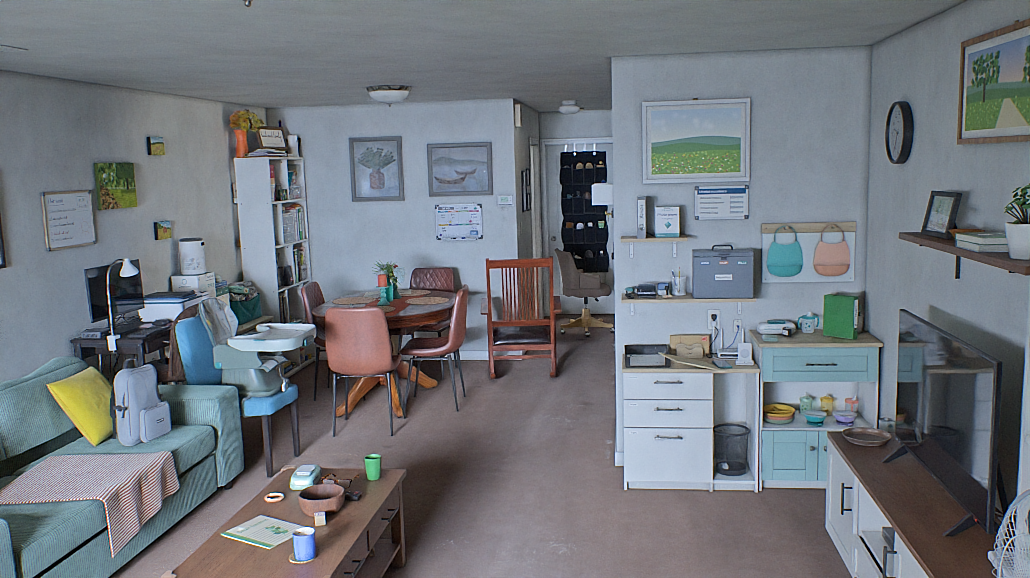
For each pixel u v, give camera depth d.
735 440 4.982
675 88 4.897
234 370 5.271
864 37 4.406
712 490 4.800
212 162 7.058
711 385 4.696
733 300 4.783
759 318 5.028
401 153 7.990
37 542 3.368
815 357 4.639
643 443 4.789
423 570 3.969
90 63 4.524
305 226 8.173
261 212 7.377
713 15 3.582
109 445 4.499
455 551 4.154
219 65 4.772
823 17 3.720
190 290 6.356
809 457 4.715
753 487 4.801
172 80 5.473
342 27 3.607
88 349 5.317
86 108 5.420
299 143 8.085
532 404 6.639
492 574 3.911
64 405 4.450
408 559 4.085
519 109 7.916
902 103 4.134
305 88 6.283
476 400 6.798
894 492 3.279
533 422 6.178
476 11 3.323
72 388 4.493
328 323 5.833
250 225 7.405
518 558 4.061
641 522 4.423
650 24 3.772
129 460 4.214
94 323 5.475
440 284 7.853
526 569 3.949
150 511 4.102
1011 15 3.018
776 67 4.815
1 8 2.988
